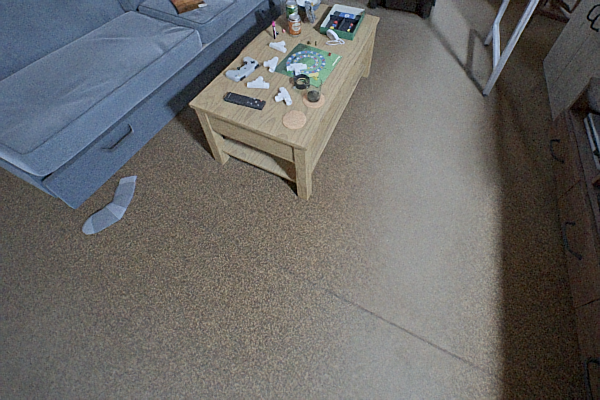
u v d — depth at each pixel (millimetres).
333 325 1081
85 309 1098
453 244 1289
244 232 1306
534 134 1734
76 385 956
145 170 1511
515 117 1826
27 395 938
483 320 1101
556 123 1550
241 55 1505
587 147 1337
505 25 2594
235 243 1272
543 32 2526
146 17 1804
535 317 1111
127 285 1155
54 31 1568
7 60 1419
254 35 2264
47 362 993
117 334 1049
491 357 1027
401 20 2615
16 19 1433
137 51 1564
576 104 1478
